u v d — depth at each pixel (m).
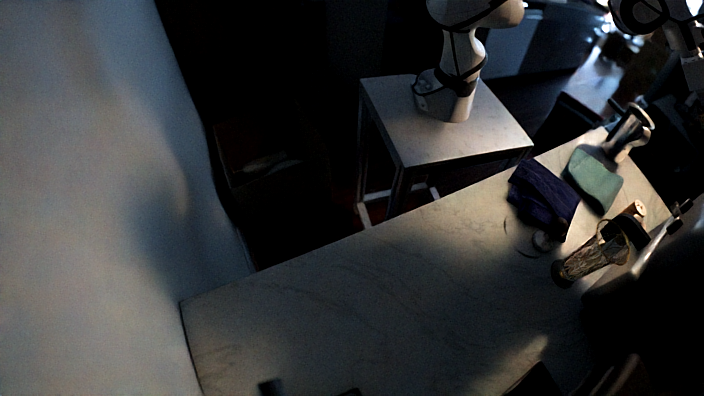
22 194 0.160
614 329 0.340
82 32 0.298
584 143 0.675
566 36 2.025
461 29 0.545
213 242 0.862
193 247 0.653
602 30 3.762
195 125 1.176
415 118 0.789
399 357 0.411
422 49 2.072
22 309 0.127
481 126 0.784
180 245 0.570
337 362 0.407
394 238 0.518
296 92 1.550
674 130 0.793
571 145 0.666
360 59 1.806
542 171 0.569
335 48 1.729
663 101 0.936
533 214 0.522
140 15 0.628
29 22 0.162
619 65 3.117
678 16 0.235
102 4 0.370
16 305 0.122
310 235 1.527
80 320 0.196
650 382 0.173
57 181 0.221
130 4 0.542
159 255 0.448
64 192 0.231
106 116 0.371
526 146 0.753
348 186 1.692
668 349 0.230
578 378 0.368
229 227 1.224
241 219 1.553
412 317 0.444
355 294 0.465
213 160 1.394
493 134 0.769
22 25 0.150
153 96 0.658
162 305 0.388
